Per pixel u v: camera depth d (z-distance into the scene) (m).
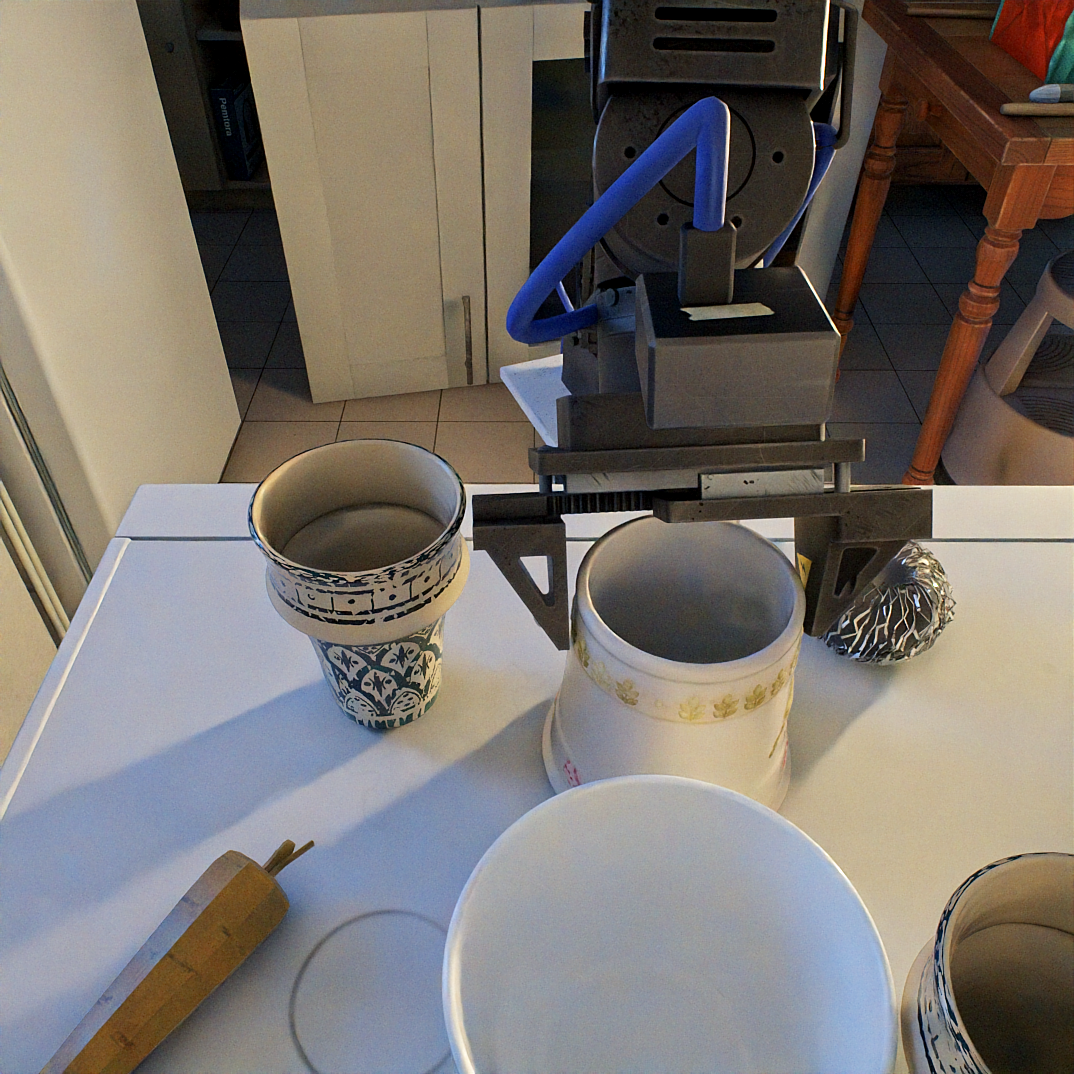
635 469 0.306
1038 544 0.505
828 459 0.310
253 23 1.520
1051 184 1.292
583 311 0.327
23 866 0.369
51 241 1.183
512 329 0.267
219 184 2.691
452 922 0.267
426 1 1.592
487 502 0.349
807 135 0.248
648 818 0.309
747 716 0.332
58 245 1.201
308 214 1.763
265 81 1.585
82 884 0.363
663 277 0.240
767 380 0.216
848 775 0.400
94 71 1.297
